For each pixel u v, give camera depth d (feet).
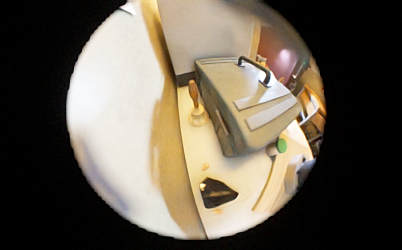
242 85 0.491
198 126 0.889
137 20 0.180
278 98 0.377
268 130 0.268
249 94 0.427
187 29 0.653
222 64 0.773
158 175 0.261
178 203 0.249
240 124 0.320
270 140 0.240
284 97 0.375
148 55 0.429
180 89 1.397
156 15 0.505
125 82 0.214
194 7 0.382
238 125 0.326
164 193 0.217
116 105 0.165
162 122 0.535
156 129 0.417
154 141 0.355
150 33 0.425
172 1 0.256
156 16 0.513
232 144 0.421
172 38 0.718
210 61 0.835
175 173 0.437
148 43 0.413
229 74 0.604
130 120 0.224
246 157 0.599
